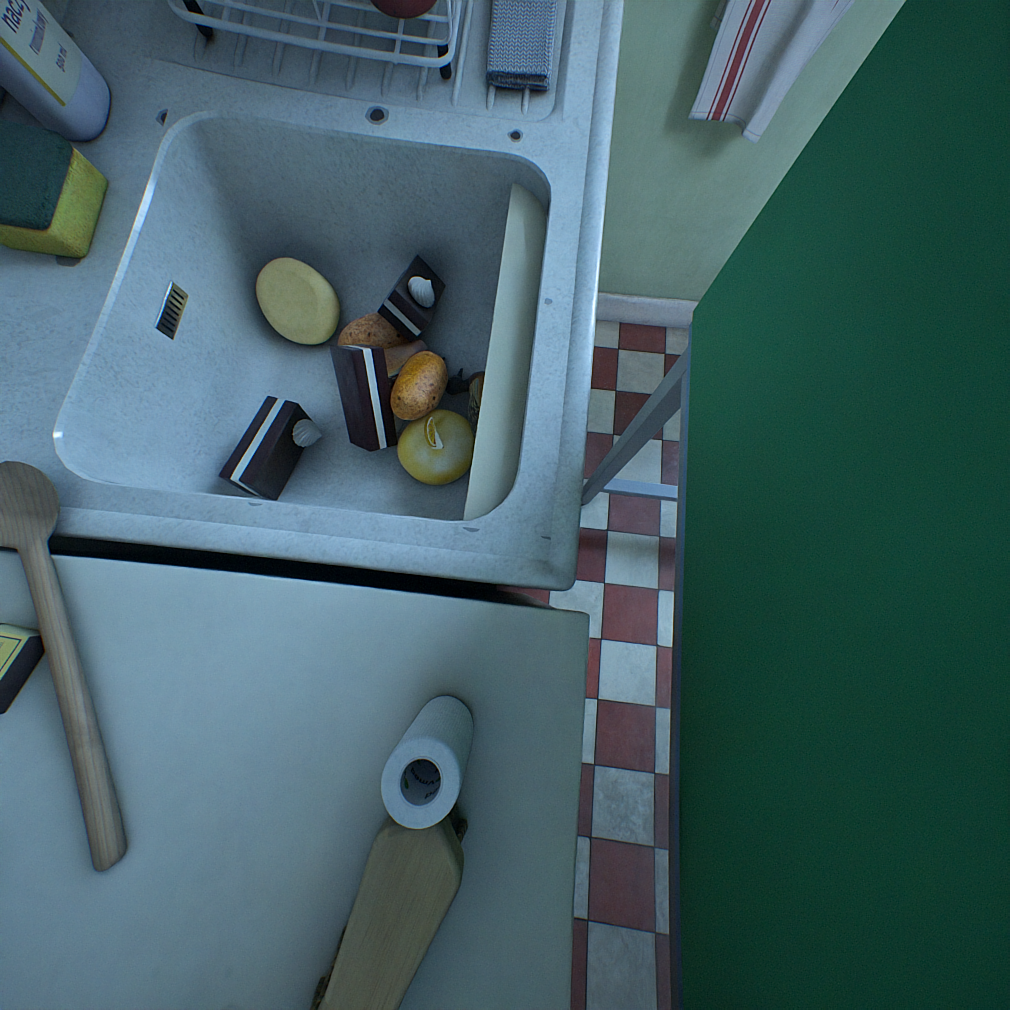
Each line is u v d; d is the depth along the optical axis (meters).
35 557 0.288
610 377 1.298
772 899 0.211
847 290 0.211
